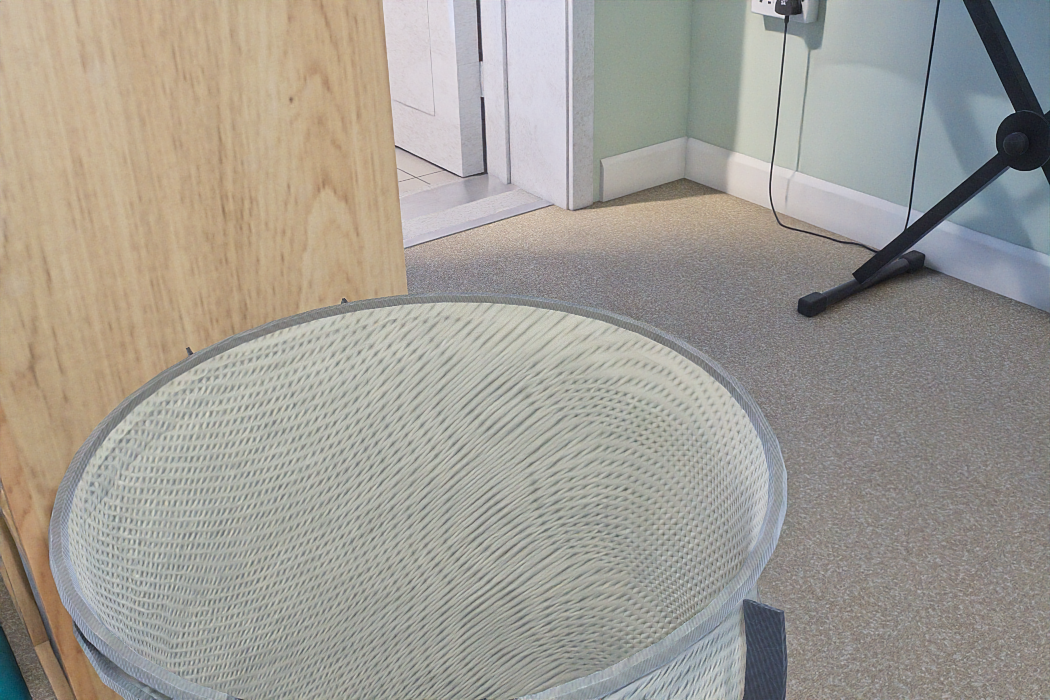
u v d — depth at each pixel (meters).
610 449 0.696
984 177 1.587
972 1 1.541
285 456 0.688
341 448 0.713
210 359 0.626
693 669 0.449
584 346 0.672
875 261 1.806
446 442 0.734
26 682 1.084
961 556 1.233
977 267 1.875
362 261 0.768
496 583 0.795
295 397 0.677
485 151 2.625
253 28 0.649
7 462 0.659
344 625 0.784
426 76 2.423
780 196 2.205
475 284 1.931
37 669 1.100
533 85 2.208
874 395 1.559
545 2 2.088
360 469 0.725
